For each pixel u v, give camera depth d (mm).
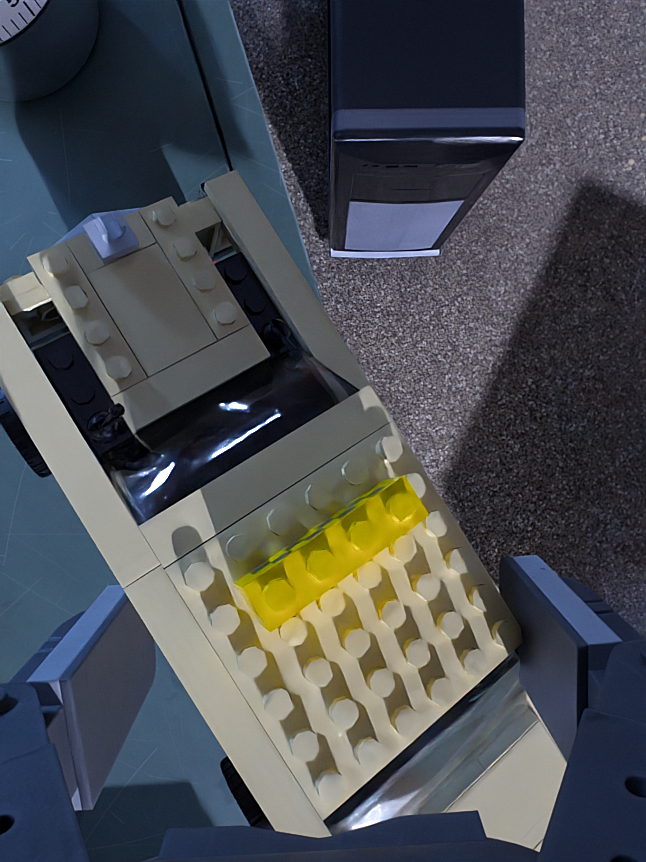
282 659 94
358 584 100
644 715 64
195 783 225
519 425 1060
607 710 65
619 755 52
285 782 105
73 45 200
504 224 1044
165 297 116
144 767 225
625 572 1068
